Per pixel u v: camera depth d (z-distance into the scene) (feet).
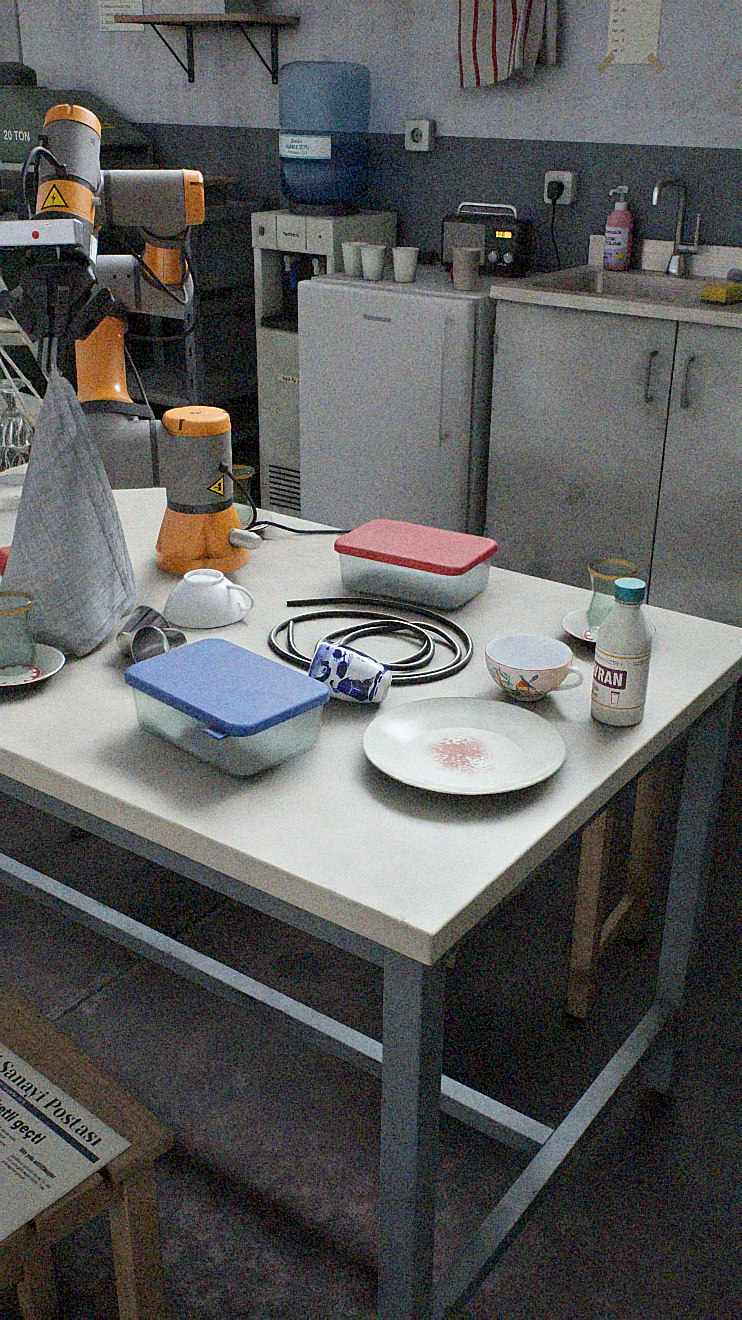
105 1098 3.991
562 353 10.420
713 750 5.206
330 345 11.389
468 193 12.357
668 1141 5.856
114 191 4.888
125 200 4.904
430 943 3.293
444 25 11.919
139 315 15.452
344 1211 5.467
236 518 5.687
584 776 4.038
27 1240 3.561
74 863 7.845
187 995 6.735
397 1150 3.762
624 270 11.443
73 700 4.474
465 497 11.231
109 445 5.376
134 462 5.403
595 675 4.336
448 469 11.099
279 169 13.545
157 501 6.574
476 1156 5.757
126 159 13.996
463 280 10.872
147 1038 6.430
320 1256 5.257
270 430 13.289
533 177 11.913
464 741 4.205
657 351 9.941
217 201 13.103
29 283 4.552
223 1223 5.401
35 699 4.477
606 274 11.427
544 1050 6.393
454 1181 5.625
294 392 12.931
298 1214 5.449
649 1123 5.955
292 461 13.257
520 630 5.102
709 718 5.167
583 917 6.367
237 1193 5.547
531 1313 5.028
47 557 4.662
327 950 7.100
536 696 4.496
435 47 12.045
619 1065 5.418
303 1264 5.220
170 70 13.941
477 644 4.969
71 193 4.555
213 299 13.348
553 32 11.111
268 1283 5.136
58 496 4.617
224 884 3.836
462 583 5.568
